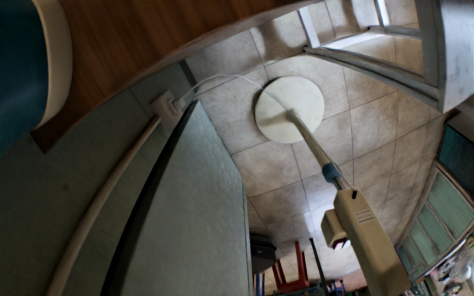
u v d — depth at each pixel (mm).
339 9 680
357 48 778
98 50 99
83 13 82
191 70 838
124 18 90
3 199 78
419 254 1504
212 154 791
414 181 1365
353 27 722
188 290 311
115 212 228
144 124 378
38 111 83
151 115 416
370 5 647
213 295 376
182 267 334
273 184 1240
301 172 1193
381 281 218
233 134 1029
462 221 783
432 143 1123
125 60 105
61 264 109
